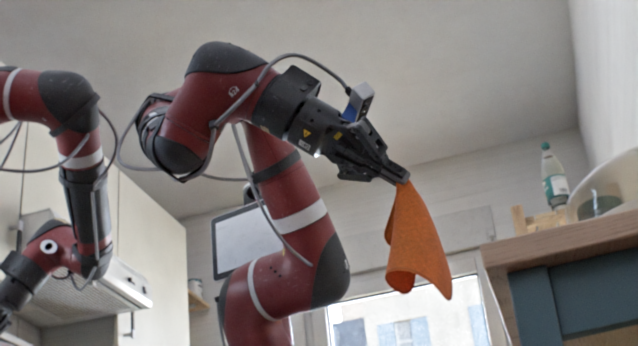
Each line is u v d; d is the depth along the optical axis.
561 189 3.024
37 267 1.777
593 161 3.563
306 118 1.150
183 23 2.992
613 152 2.822
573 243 0.771
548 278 0.784
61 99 1.520
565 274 0.790
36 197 2.543
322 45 3.188
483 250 0.797
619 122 2.514
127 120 3.508
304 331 3.896
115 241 2.995
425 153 3.998
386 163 1.153
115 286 2.644
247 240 1.880
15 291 1.747
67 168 1.607
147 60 3.161
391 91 3.507
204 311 4.083
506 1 3.044
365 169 1.171
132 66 3.184
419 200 1.134
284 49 3.188
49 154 2.679
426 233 1.097
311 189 1.622
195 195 4.152
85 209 1.655
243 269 1.709
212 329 4.026
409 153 3.984
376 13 3.048
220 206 4.282
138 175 3.925
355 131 1.122
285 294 1.644
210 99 1.170
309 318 3.925
